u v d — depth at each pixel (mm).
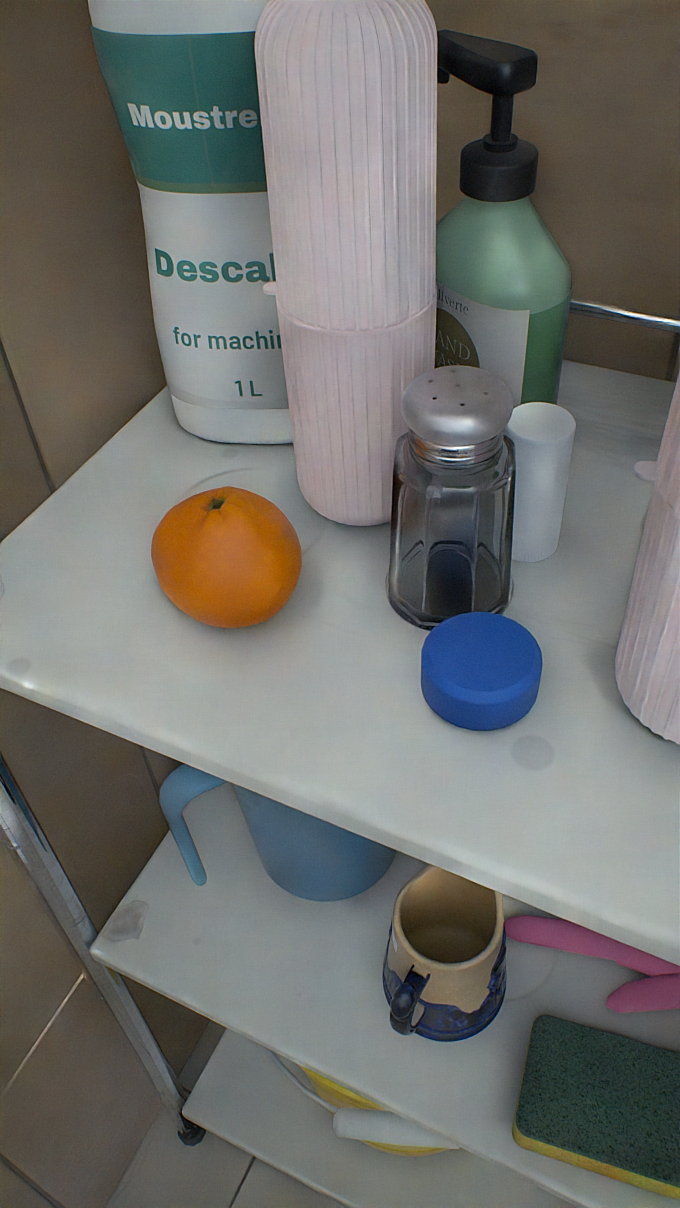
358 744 341
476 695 327
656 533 281
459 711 333
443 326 425
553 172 464
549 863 305
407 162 306
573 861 305
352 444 378
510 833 313
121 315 542
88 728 637
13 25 417
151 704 358
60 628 387
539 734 340
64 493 448
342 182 304
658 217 457
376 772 332
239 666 369
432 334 366
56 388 510
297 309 346
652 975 579
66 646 380
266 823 559
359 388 359
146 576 406
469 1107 539
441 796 324
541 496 375
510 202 386
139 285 549
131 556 415
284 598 369
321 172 303
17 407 488
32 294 474
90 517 435
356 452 381
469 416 313
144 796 738
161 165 373
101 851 702
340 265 324
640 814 316
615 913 293
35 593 402
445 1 434
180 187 379
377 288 331
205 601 357
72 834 658
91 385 536
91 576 408
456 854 310
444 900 575
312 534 420
